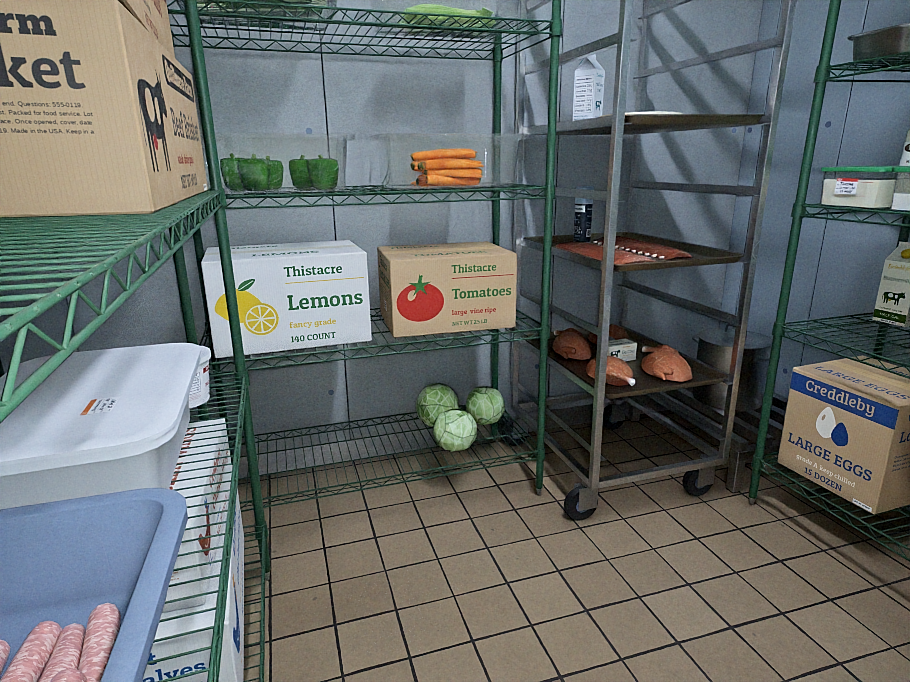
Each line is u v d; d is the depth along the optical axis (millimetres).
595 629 1457
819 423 1726
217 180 1313
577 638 1431
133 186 714
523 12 1956
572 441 2414
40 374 261
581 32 2090
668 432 2484
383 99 1950
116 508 686
